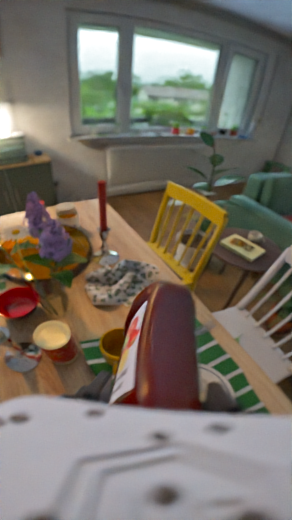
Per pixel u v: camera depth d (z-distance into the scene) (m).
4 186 1.853
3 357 0.482
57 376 0.462
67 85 1.668
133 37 1.526
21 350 0.468
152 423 0.052
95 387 0.099
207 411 0.109
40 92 1.627
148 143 2.466
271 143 3.185
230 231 1.418
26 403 0.055
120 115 2.104
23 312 0.579
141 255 0.810
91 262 0.768
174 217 2.458
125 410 0.059
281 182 1.470
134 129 2.304
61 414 0.052
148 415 0.056
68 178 2.409
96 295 0.631
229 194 3.108
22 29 1.164
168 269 0.760
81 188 2.571
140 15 1.350
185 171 2.863
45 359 0.492
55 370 0.473
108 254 0.773
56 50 1.393
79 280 0.700
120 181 2.650
